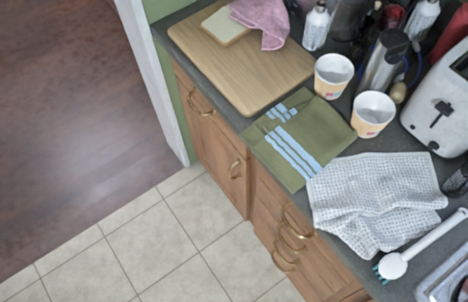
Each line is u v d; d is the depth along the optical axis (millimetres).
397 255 741
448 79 746
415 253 741
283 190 879
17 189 1849
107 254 1698
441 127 809
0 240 1735
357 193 816
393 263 730
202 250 1700
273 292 1614
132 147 1946
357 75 992
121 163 1905
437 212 819
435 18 976
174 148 1849
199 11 1082
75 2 2438
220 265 1669
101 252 1703
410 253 738
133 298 1611
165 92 1352
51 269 1672
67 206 1804
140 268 1668
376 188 836
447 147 832
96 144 1957
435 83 764
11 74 2176
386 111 878
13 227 1762
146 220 1767
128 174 1876
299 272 1301
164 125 1712
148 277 1650
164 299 1608
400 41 767
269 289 1620
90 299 1612
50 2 2442
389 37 772
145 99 2082
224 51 1013
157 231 1743
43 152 1941
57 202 1815
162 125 1766
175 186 1843
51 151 1942
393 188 818
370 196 819
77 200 1817
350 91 969
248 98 942
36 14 2394
